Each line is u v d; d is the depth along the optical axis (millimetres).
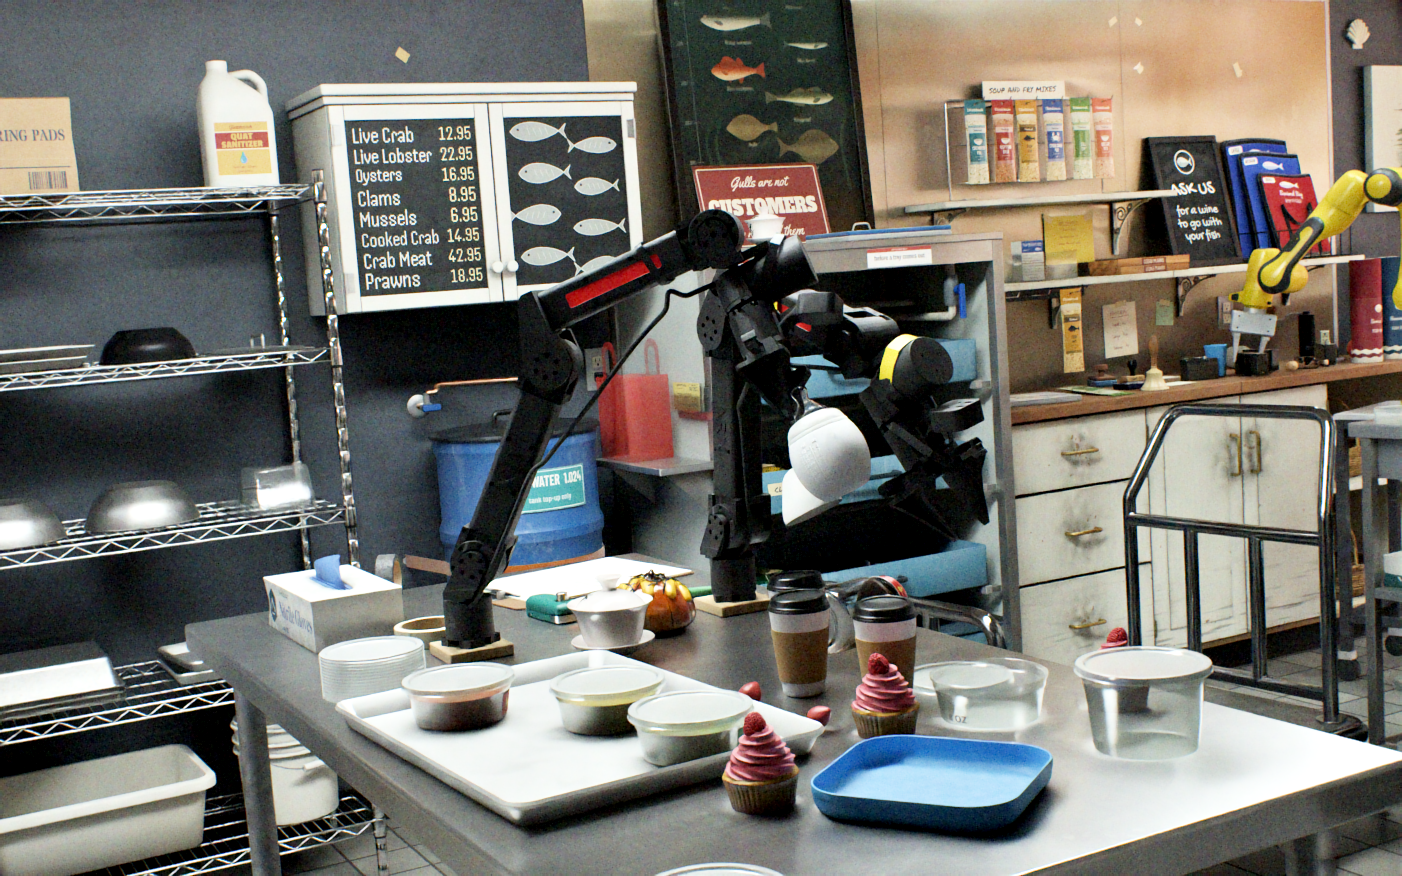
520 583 2457
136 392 3794
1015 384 5032
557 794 1431
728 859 1252
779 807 1350
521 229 3893
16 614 3700
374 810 3657
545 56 4228
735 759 1364
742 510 2130
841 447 1793
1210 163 5319
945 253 4201
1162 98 5247
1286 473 4975
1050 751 1464
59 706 3410
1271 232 5370
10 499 3457
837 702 1679
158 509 3501
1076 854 1211
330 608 2094
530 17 4201
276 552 3974
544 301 1929
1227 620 4898
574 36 4263
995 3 4905
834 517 4726
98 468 3765
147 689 3848
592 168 3971
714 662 1890
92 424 3752
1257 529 3528
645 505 4309
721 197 4394
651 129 4384
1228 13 5361
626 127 4001
